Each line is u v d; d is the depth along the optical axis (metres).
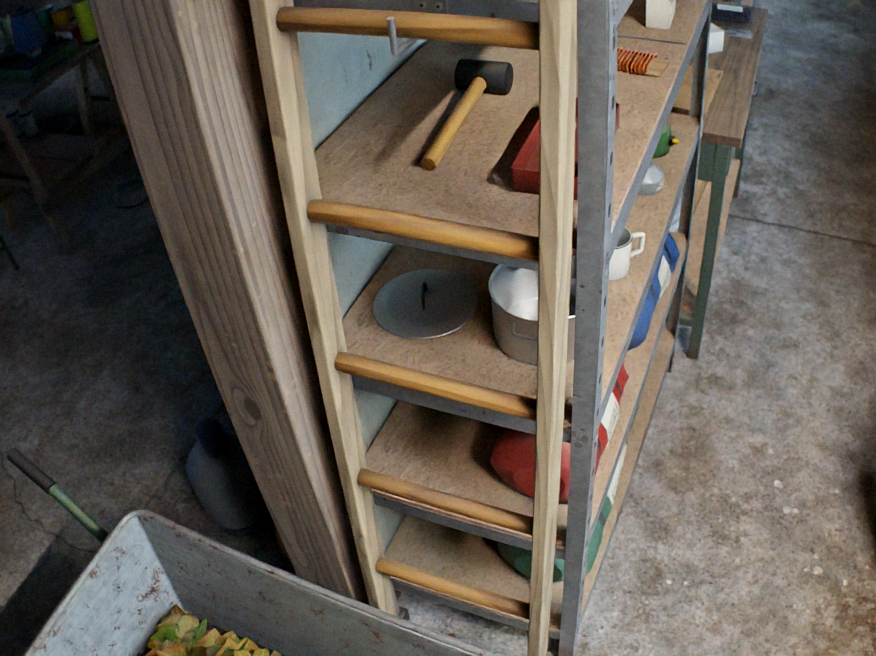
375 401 1.747
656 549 2.054
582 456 1.321
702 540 2.056
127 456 2.436
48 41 2.984
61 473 2.400
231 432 2.110
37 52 2.886
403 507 1.661
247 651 1.487
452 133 1.250
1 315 3.020
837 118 3.578
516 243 0.958
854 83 3.842
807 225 2.987
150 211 3.447
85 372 2.732
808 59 4.061
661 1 1.515
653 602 1.942
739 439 2.286
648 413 2.212
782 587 1.920
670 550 2.047
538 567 1.306
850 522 2.030
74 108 4.383
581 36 0.851
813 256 2.850
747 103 2.111
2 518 2.277
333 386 1.232
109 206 3.521
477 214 1.127
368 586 1.575
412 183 1.198
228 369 1.245
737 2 2.689
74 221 3.465
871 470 2.143
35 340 2.885
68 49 2.929
